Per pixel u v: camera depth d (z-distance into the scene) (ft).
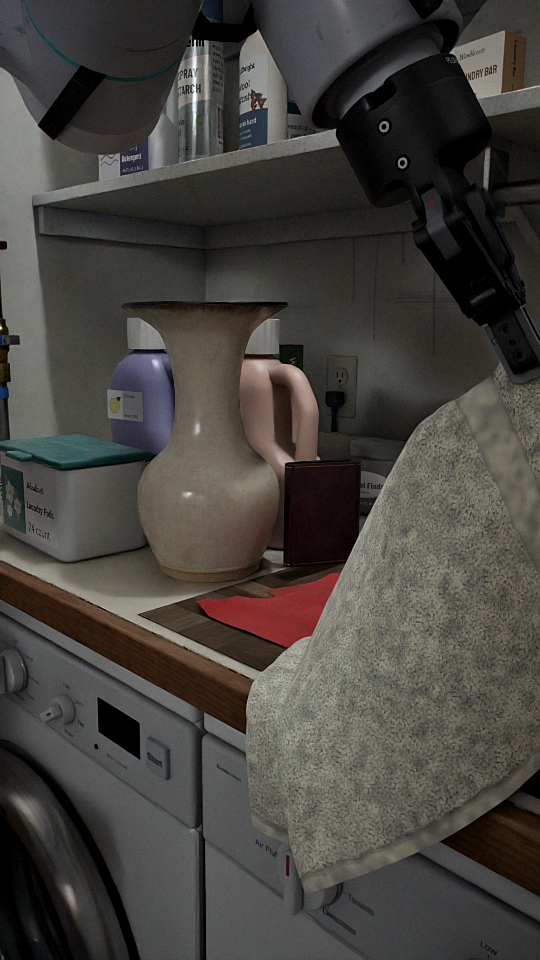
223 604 2.320
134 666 2.152
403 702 1.425
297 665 1.841
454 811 1.390
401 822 1.431
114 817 2.511
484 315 1.357
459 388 4.112
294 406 3.071
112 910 2.543
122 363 3.466
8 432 4.415
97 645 2.281
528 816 1.369
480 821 1.396
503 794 1.382
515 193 2.610
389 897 1.674
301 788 1.541
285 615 2.262
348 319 4.579
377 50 1.289
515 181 2.816
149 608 2.347
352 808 1.480
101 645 2.265
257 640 2.109
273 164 3.195
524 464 1.407
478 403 1.436
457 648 1.389
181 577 2.593
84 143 1.688
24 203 4.411
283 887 1.784
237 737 1.988
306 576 2.652
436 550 1.426
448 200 1.284
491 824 1.380
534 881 1.332
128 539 2.906
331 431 4.632
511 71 2.484
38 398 4.655
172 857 2.295
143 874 2.428
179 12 1.351
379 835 1.450
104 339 4.920
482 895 1.514
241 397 3.002
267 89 3.319
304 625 2.191
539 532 1.401
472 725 1.385
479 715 1.385
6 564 2.750
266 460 2.941
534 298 3.754
